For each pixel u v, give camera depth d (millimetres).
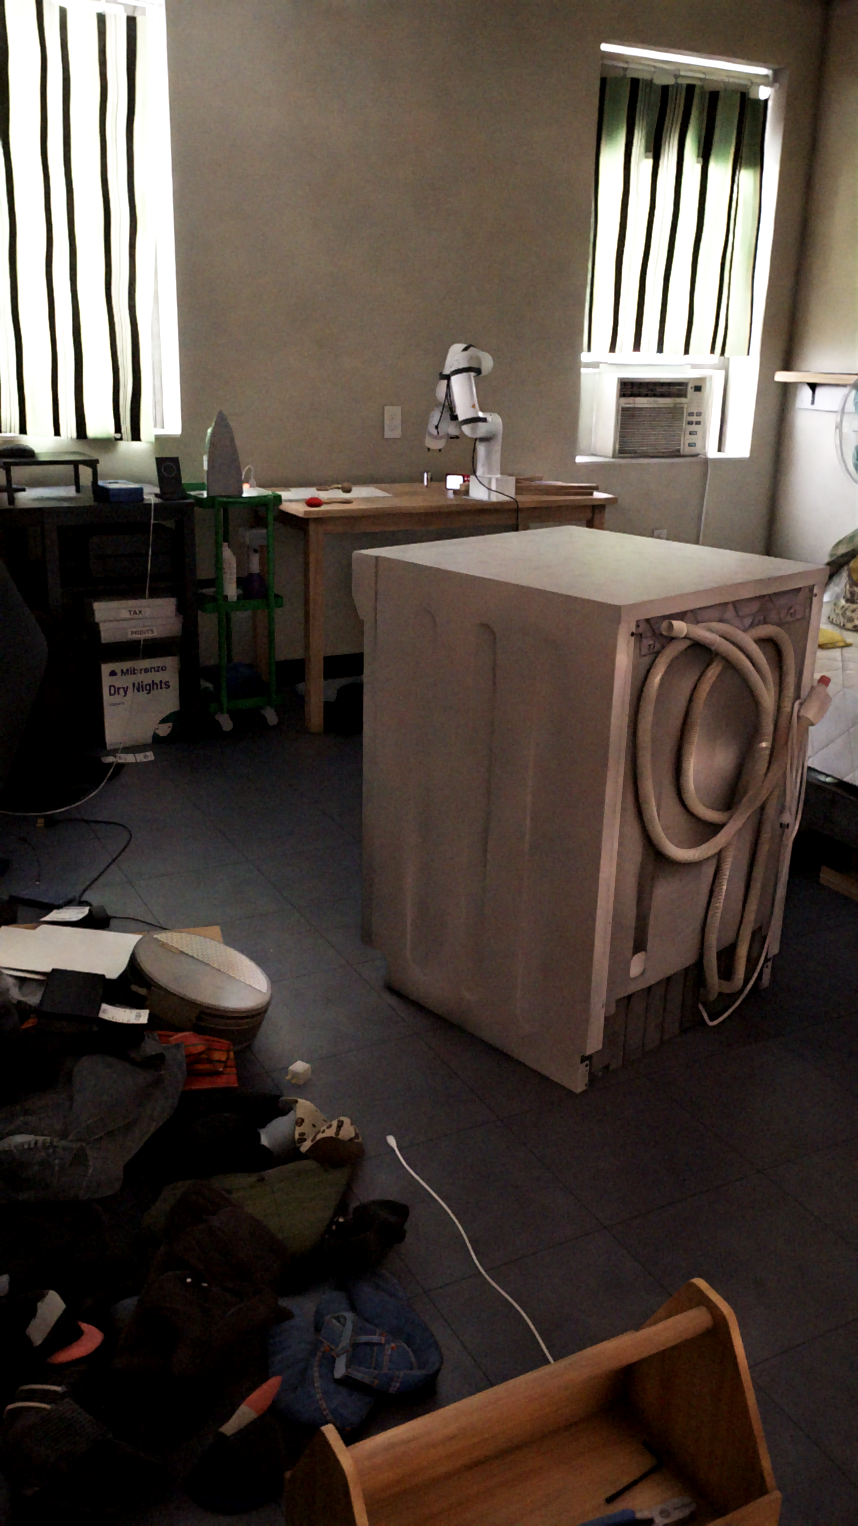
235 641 4571
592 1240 1845
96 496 3722
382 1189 1944
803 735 2300
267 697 4137
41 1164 1767
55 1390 1482
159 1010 2180
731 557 2368
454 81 4330
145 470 4235
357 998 2503
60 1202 1768
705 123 4955
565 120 4564
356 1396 1533
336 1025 2404
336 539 4637
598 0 4486
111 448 4161
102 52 3829
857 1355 1646
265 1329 1624
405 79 4250
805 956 2720
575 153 4621
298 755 3942
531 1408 1474
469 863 2295
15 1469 1378
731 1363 1347
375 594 2328
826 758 2797
